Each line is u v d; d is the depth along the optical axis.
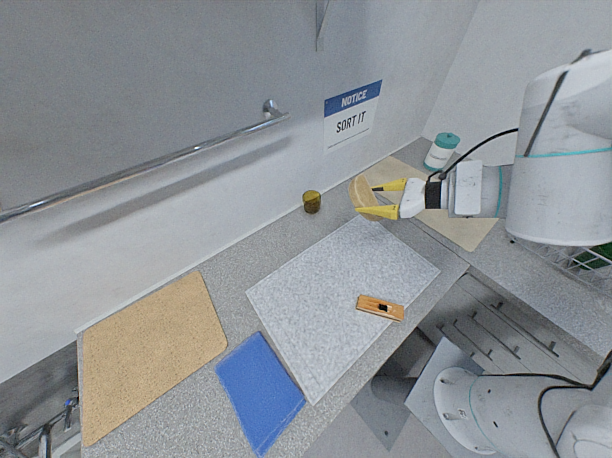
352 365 0.533
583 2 0.632
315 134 0.695
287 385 0.496
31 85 0.298
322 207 0.879
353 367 0.530
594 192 0.224
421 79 0.873
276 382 0.498
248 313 0.617
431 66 0.859
